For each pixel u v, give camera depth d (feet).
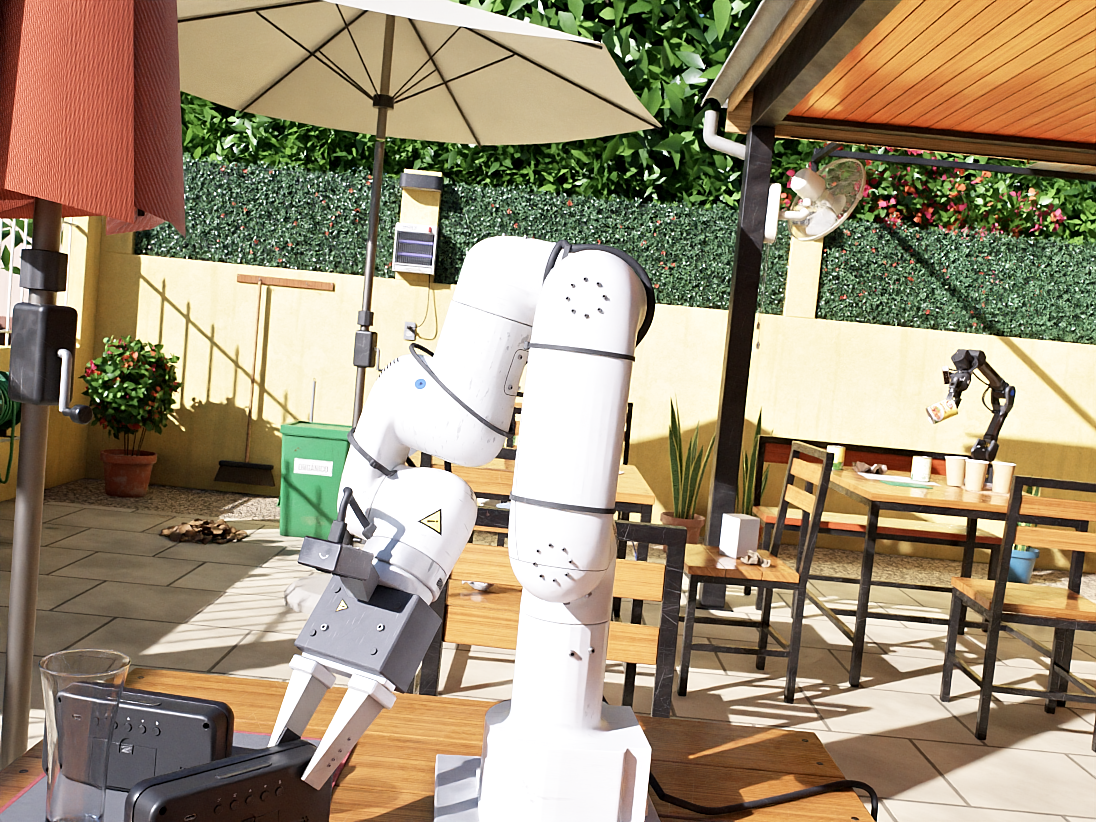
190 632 12.402
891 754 10.566
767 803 3.314
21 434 5.214
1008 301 22.319
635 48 25.252
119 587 14.083
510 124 16.441
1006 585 12.240
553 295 2.595
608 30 24.135
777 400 22.346
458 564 5.575
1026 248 22.151
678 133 25.769
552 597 2.655
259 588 14.721
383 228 22.226
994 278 22.291
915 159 21.943
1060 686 12.713
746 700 11.833
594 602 2.956
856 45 11.362
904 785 9.792
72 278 21.637
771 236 15.740
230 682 3.990
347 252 22.267
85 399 22.213
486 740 3.010
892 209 23.599
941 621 14.278
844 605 17.153
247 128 23.202
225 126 26.242
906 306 22.263
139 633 12.181
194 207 22.275
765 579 11.716
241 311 22.309
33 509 5.244
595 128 15.576
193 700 3.022
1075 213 25.486
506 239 2.964
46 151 4.659
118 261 22.262
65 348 5.178
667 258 22.237
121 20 4.818
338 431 18.211
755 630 14.993
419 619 2.853
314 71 15.644
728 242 22.225
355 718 2.736
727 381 15.856
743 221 15.704
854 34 10.999
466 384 2.931
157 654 11.501
